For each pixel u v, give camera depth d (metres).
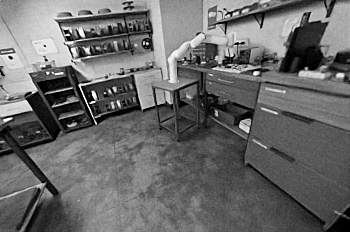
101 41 2.460
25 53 2.186
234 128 1.628
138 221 1.079
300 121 0.816
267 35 1.468
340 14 0.993
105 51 2.402
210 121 2.189
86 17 2.119
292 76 0.805
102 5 2.261
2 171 1.868
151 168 1.527
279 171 1.031
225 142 1.715
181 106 2.856
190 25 2.267
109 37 2.411
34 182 1.604
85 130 2.555
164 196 1.224
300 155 0.868
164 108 2.895
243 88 1.231
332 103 0.671
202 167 1.437
